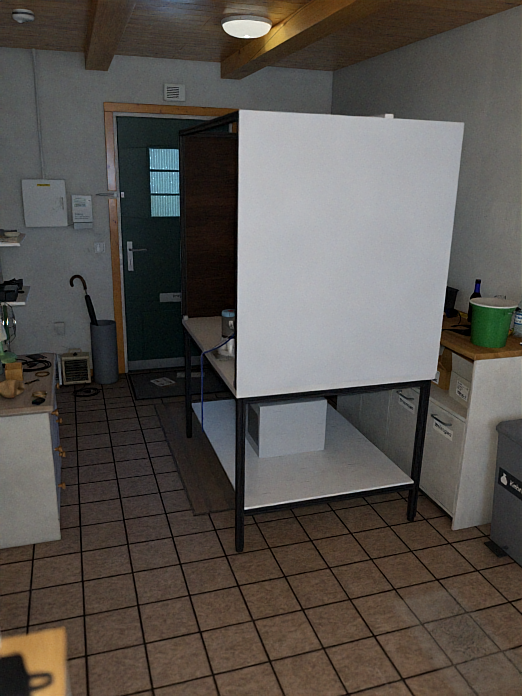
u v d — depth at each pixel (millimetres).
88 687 1908
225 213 3416
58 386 3007
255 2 2817
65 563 2511
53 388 2663
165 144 4470
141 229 4597
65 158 4279
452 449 2769
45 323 4572
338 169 2224
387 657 2057
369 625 2202
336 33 3409
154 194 4559
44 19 3203
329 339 2423
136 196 4514
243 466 2491
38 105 4101
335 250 2317
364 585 2419
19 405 2453
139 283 4713
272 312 2311
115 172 4403
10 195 4237
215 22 3216
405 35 3412
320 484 2756
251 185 2141
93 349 4556
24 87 4067
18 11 2986
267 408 2927
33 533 2621
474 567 2544
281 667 2005
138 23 3267
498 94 2927
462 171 3245
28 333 4554
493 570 2524
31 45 3895
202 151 3276
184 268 3412
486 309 2570
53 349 4648
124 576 2441
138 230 4592
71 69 4125
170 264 4747
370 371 2529
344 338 2443
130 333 4808
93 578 2424
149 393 4435
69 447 3560
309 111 4733
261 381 2383
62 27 3383
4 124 4095
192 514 2896
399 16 3003
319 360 2437
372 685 1939
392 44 3662
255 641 2116
